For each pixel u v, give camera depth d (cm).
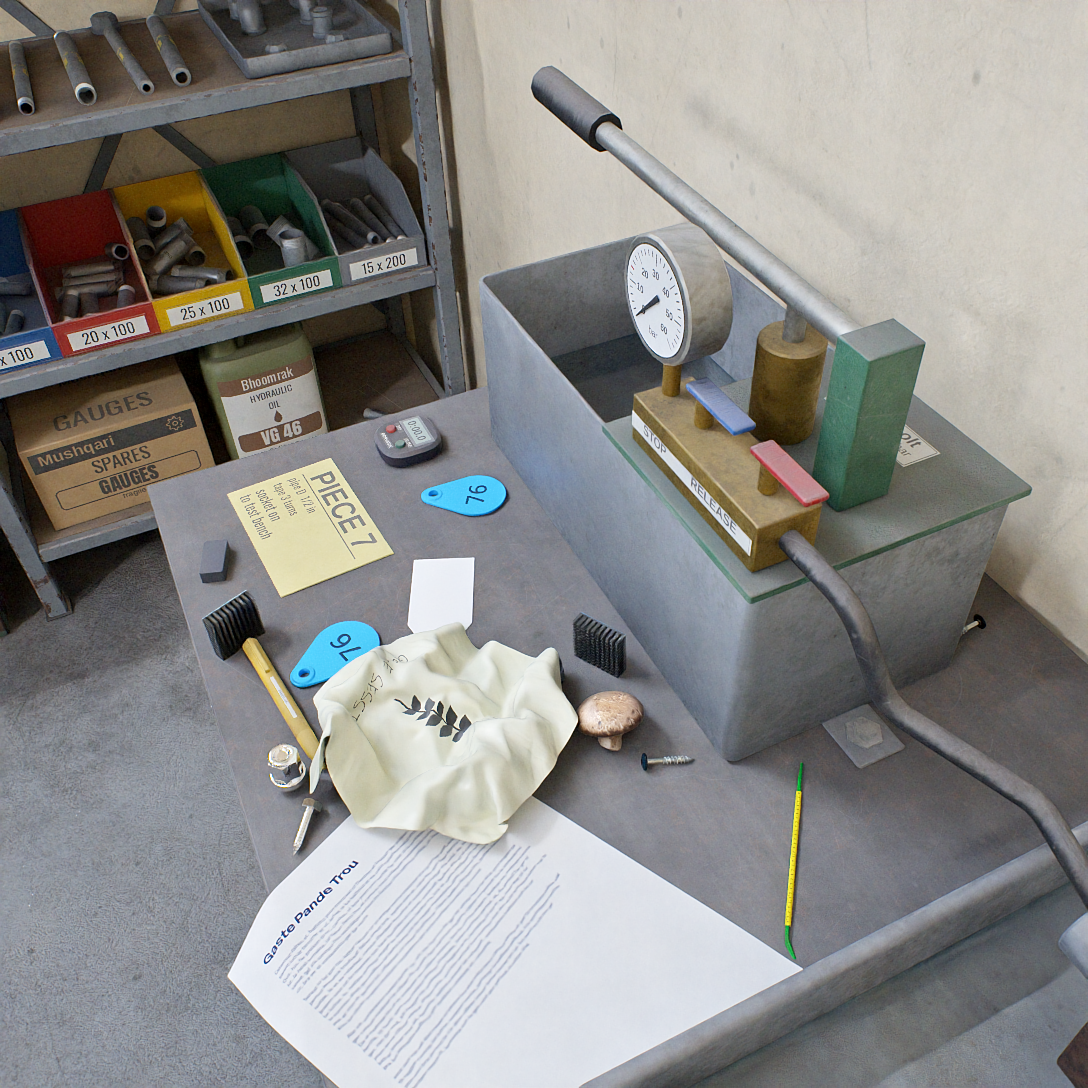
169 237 184.1
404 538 89.9
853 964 55.0
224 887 154.0
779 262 64.6
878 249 85.7
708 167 105.1
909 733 57.3
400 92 190.8
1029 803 54.7
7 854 159.0
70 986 143.9
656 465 67.9
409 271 183.8
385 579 86.3
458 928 64.2
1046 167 68.3
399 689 73.0
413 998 61.2
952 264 78.7
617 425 71.1
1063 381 72.6
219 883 154.4
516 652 77.9
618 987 61.3
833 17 81.9
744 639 63.3
